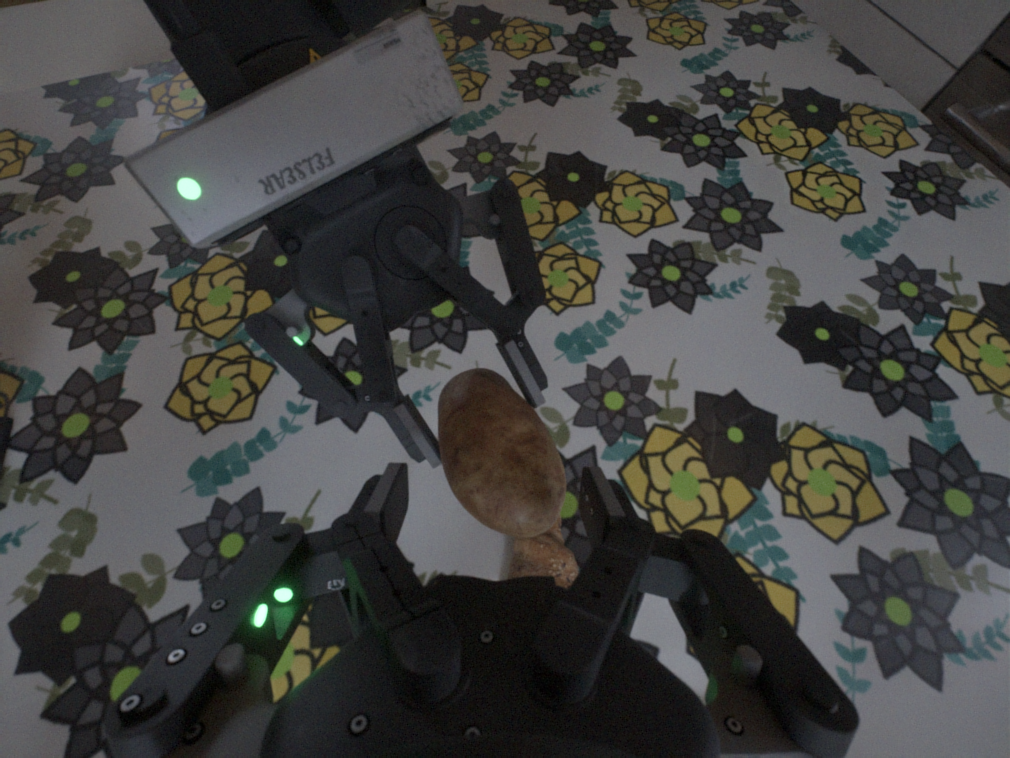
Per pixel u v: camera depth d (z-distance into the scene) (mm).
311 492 328
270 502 325
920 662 286
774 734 82
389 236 186
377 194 180
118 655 285
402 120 122
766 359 376
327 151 120
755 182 460
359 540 120
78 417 351
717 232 433
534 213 441
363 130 120
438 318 390
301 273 182
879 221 439
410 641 81
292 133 116
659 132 491
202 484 330
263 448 341
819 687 82
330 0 169
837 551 313
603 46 556
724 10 590
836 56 550
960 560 311
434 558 310
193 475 333
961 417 355
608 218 439
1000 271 415
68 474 332
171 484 330
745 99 515
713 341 382
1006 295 404
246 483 330
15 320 387
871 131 494
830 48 556
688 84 526
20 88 813
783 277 411
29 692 277
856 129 495
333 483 331
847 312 395
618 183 459
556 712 78
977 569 309
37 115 497
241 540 314
